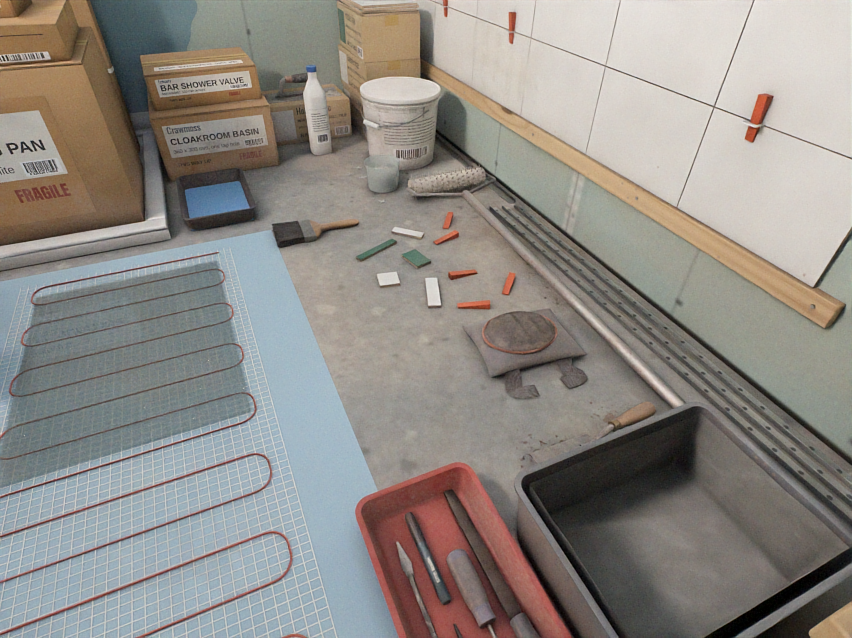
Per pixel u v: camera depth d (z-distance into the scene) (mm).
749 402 960
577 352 1033
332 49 1992
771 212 865
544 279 1212
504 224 1473
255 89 1653
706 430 763
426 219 1488
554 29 1239
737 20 836
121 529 755
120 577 702
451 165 1788
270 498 797
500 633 653
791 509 665
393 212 1518
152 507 782
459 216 1505
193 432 891
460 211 1529
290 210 1517
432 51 1858
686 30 923
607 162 1189
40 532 749
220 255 1324
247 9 1800
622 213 1203
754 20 812
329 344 1071
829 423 877
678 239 1073
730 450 733
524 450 874
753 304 952
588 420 926
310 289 1218
